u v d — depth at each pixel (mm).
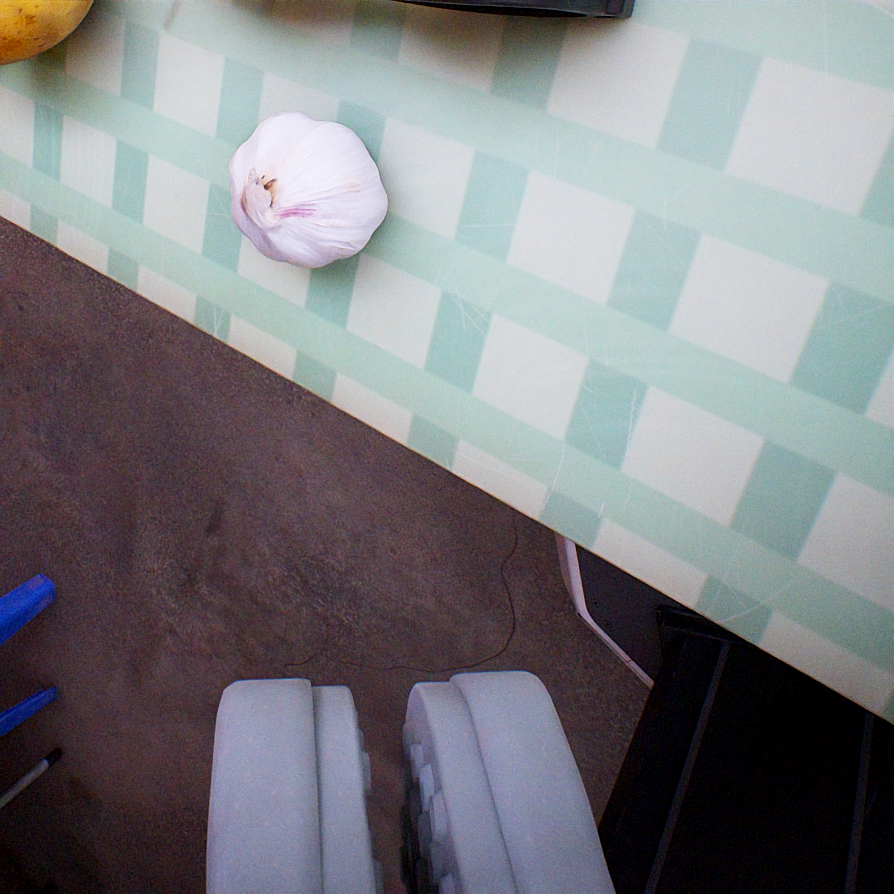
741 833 644
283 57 309
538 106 261
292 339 337
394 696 1461
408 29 280
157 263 370
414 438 315
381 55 287
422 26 277
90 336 1700
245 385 1493
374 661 1469
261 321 344
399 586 1401
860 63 214
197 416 1579
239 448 1536
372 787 1541
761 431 246
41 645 2067
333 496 1437
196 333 1532
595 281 264
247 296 345
